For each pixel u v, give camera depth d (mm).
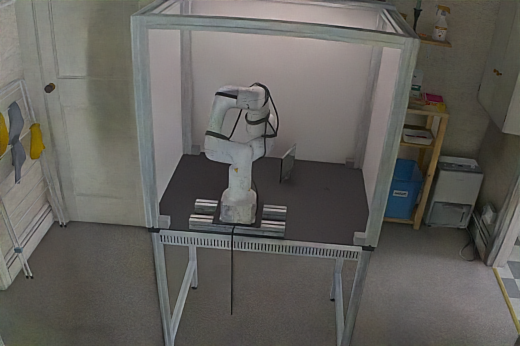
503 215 3034
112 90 2667
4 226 2619
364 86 2117
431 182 3415
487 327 2793
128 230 3229
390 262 3201
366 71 2074
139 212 3189
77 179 3052
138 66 1441
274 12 1926
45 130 2807
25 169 2792
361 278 1960
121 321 2587
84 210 3189
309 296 2881
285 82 2118
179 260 3032
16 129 2514
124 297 2733
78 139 2874
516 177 2867
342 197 2110
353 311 2082
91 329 2518
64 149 2905
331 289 2834
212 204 1907
